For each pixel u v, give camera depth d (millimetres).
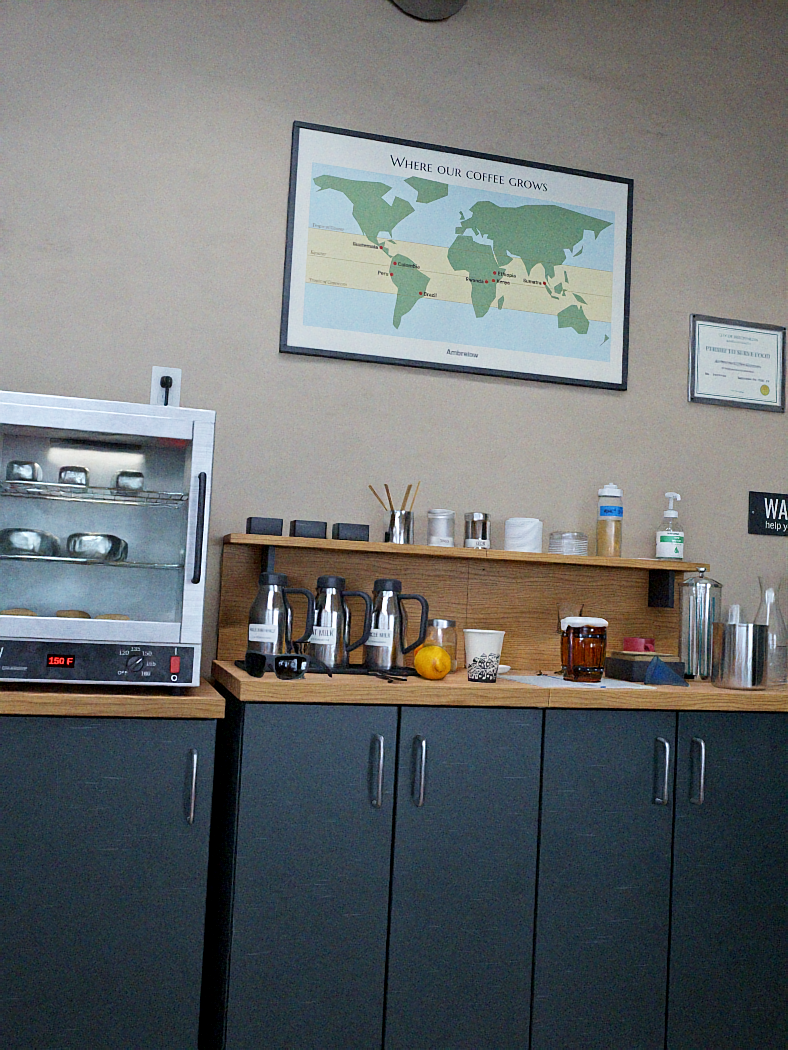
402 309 2636
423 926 2039
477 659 2184
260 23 2592
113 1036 1918
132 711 1937
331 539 2417
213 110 2548
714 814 2228
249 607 2266
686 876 2202
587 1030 2122
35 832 1900
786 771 2283
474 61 2747
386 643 2296
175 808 1971
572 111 2818
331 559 2543
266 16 2597
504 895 2088
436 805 2060
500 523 2697
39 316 2410
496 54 2765
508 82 2770
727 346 2904
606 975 2140
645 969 2165
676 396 2859
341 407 2597
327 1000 1980
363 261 2615
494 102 2756
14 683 2065
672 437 2848
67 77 2456
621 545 2666
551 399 2755
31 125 2427
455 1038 2045
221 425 2513
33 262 2413
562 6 2828
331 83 2635
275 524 2408
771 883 2258
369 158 2633
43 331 2411
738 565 2884
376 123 2662
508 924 2087
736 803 2244
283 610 2241
